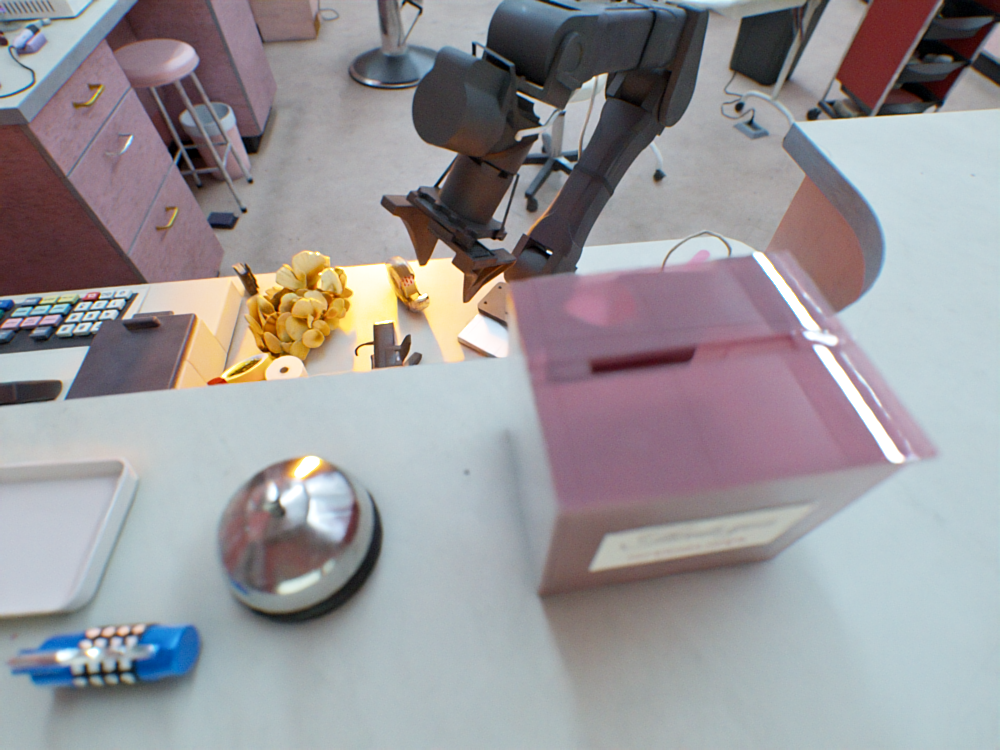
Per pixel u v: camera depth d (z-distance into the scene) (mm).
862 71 2307
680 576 275
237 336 773
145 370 609
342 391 349
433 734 234
